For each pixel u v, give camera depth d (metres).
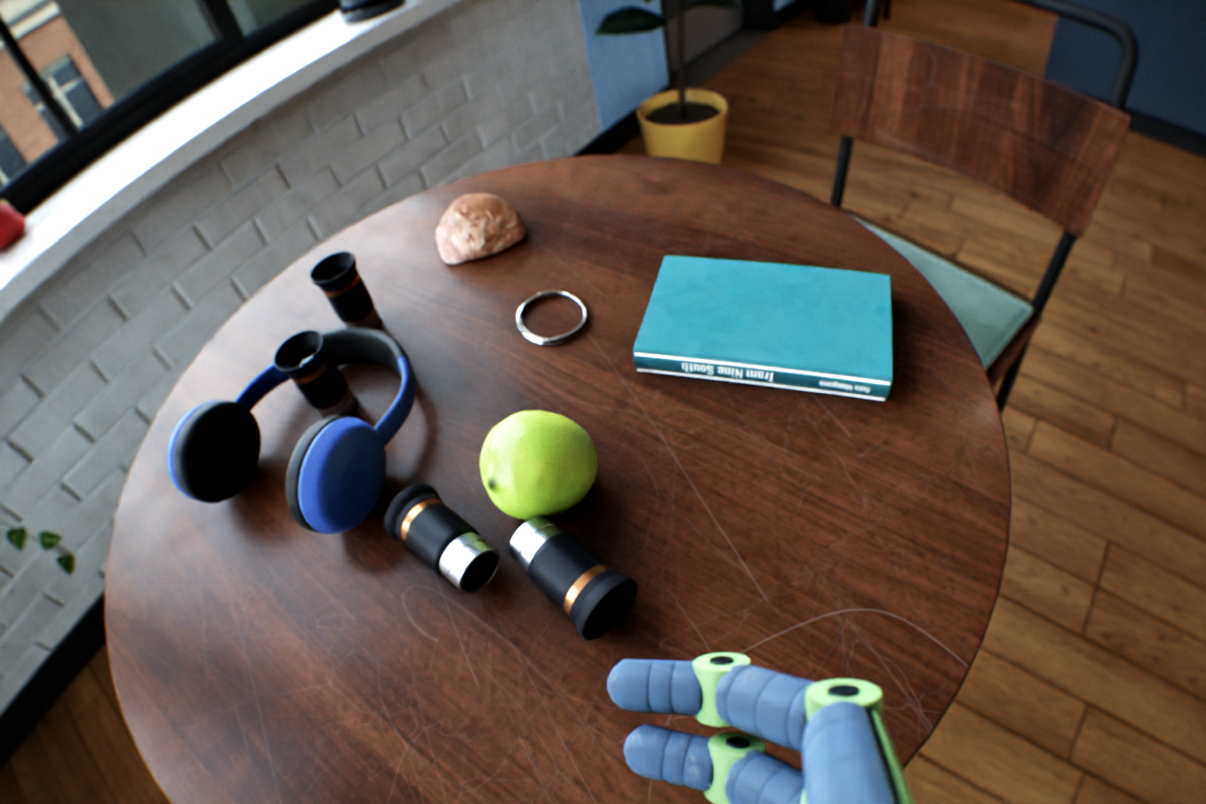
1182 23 1.343
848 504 0.364
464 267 0.572
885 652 0.311
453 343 0.512
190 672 0.381
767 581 0.348
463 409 0.467
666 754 0.148
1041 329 1.314
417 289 0.567
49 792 1.104
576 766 0.310
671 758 0.147
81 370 1.056
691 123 1.679
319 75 0.980
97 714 1.200
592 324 0.493
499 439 0.358
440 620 0.372
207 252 1.177
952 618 0.312
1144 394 1.159
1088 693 0.871
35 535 1.090
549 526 0.356
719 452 0.403
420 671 0.355
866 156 1.832
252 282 1.287
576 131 1.888
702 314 0.446
